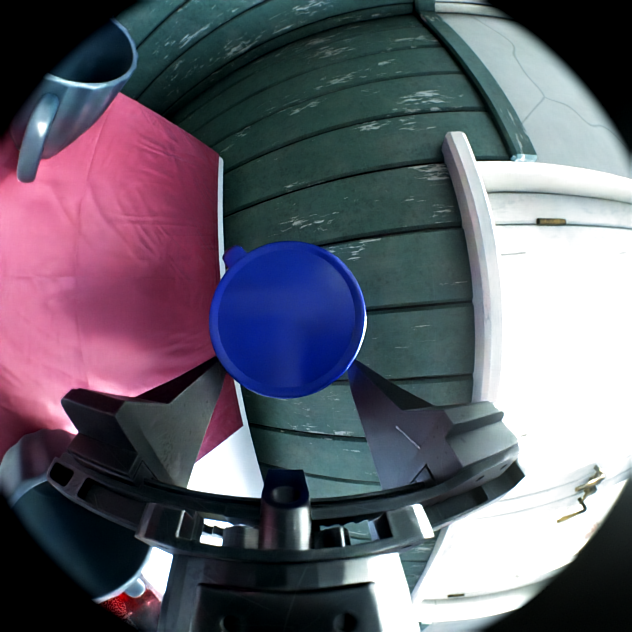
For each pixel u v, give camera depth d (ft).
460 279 0.715
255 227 1.019
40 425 0.222
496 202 0.845
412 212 0.757
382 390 0.283
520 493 0.815
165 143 0.595
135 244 0.543
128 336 0.515
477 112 0.563
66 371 0.322
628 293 0.471
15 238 0.190
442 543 0.673
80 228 0.362
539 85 0.348
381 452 0.268
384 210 0.796
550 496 0.690
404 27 0.556
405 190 0.755
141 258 0.567
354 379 0.371
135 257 0.545
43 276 0.275
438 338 0.765
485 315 0.609
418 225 0.755
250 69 0.961
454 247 0.711
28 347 0.232
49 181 0.243
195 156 0.758
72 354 0.345
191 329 0.763
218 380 0.342
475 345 0.704
